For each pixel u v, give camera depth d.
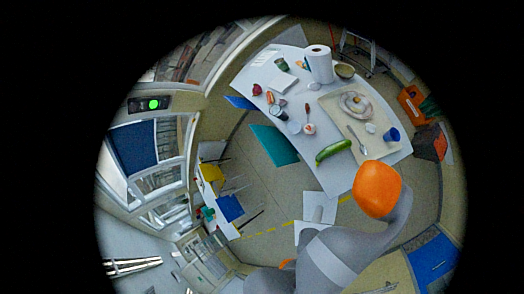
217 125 1.050
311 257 0.144
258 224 2.166
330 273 0.108
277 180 1.490
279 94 0.366
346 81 0.151
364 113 0.218
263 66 0.231
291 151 0.649
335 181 0.473
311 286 0.116
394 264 0.590
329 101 0.283
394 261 0.626
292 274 0.294
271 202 1.720
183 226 3.342
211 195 1.297
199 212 3.184
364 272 0.978
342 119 0.308
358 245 0.106
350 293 0.822
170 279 0.957
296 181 1.352
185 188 1.733
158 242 1.517
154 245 1.124
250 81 0.350
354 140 0.330
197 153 1.191
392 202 0.095
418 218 0.425
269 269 0.240
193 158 1.266
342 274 0.100
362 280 0.876
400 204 0.084
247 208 2.130
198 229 5.825
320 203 1.293
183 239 4.511
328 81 0.194
